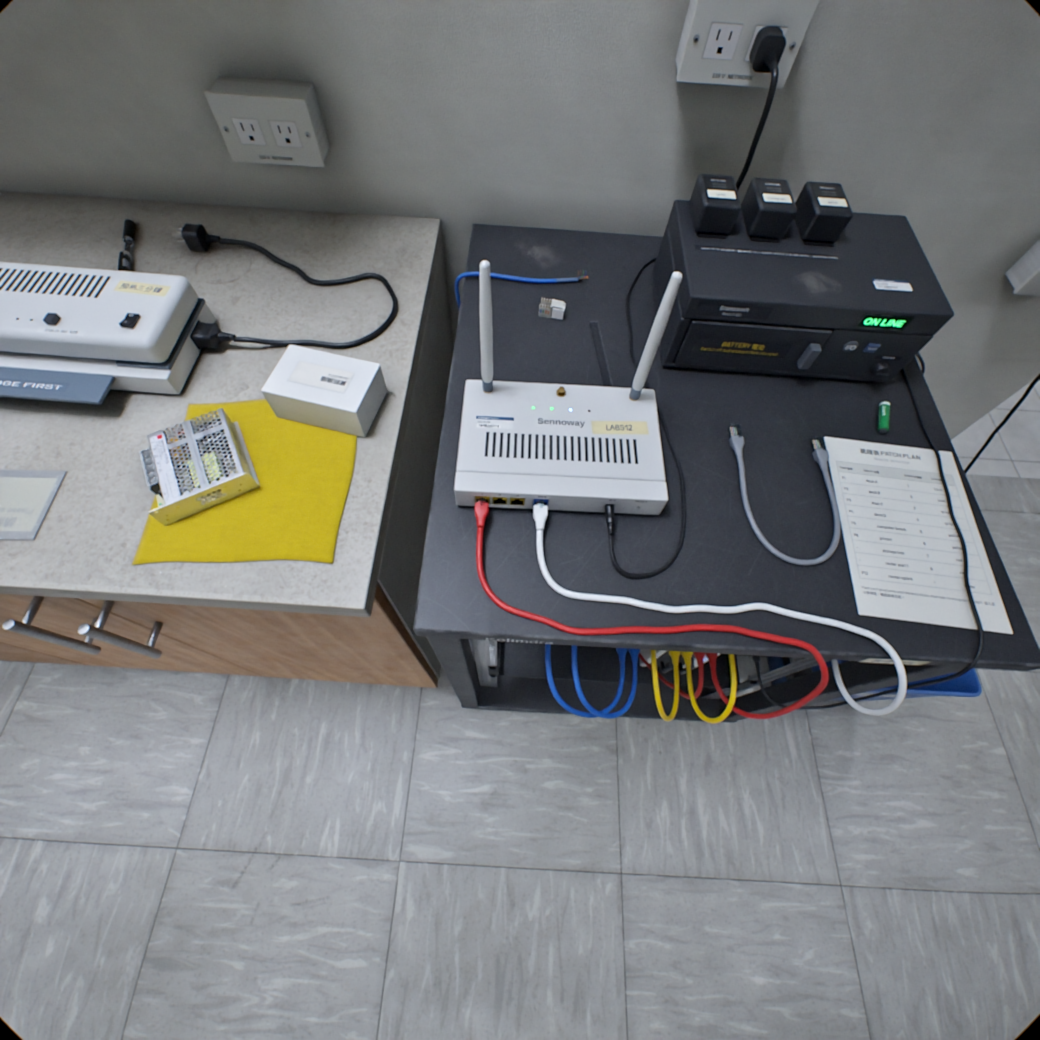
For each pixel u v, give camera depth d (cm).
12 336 52.8
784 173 66.9
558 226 75.2
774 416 58.7
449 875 98.7
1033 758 112.5
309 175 70.3
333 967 91.8
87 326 52.9
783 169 66.5
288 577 48.6
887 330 54.2
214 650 82.3
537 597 47.6
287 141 62.7
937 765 111.1
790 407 59.4
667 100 60.4
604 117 62.3
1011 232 72.3
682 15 53.7
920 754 112.0
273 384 53.5
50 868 96.8
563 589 47.5
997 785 109.7
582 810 104.7
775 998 92.1
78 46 58.4
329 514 51.7
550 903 97.3
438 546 49.6
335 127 64.8
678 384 60.3
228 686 113.2
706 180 55.4
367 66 59.0
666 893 98.7
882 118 60.9
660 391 59.7
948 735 114.1
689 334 56.0
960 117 60.4
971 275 78.6
